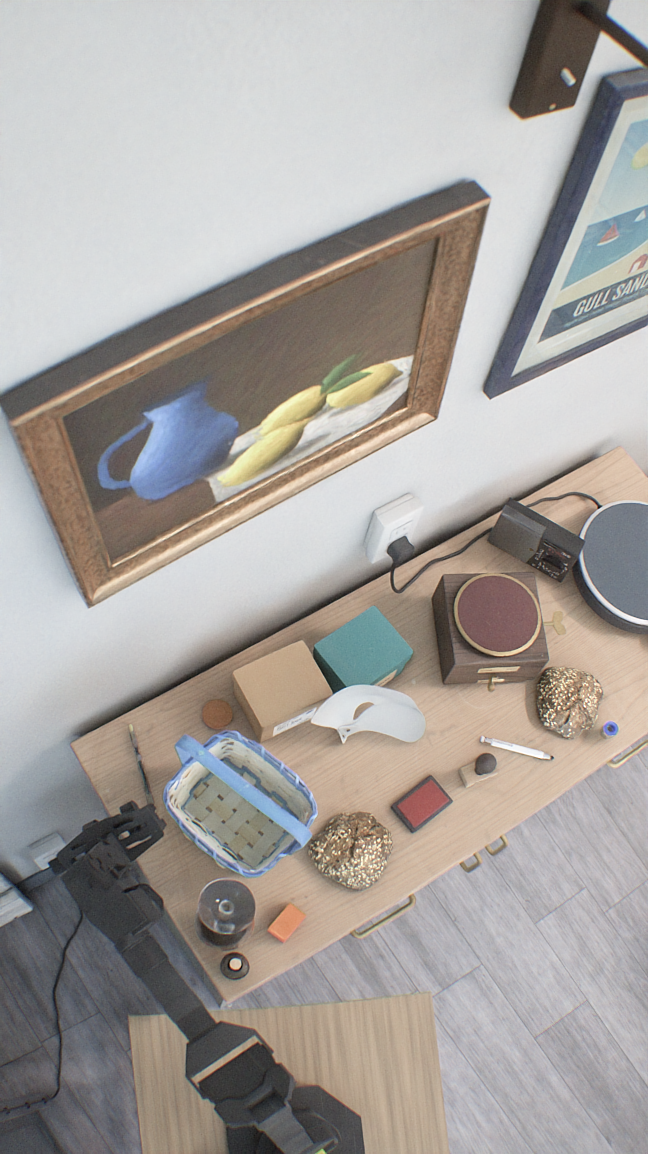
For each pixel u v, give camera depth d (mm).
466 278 1024
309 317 958
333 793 1532
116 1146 1978
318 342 1005
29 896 2217
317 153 787
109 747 1526
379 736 1579
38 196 660
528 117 854
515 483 1775
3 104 573
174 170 716
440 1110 1442
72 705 1466
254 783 1508
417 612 1678
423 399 1233
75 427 890
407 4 684
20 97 576
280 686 1508
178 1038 1458
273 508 1307
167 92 644
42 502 928
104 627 1311
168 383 918
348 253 881
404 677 1626
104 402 885
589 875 2373
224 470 1117
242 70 663
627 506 1751
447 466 1526
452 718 1604
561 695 1597
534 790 1564
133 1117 2015
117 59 594
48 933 2184
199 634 1520
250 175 767
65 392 815
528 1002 2222
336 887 1469
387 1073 1464
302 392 1071
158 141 681
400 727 1568
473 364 1285
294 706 1497
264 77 681
